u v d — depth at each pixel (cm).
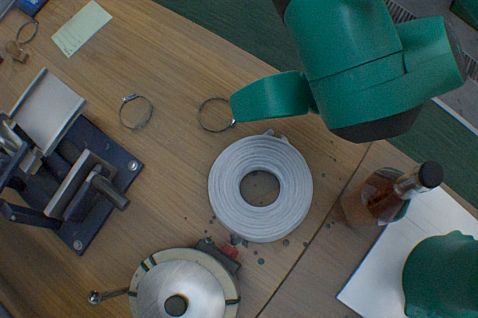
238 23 171.6
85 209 56.9
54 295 59.9
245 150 60.5
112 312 59.2
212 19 172.7
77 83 71.2
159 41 72.9
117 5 76.1
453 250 46.6
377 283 58.1
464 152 151.4
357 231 61.9
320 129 66.9
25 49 74.6
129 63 71.8
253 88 43.5
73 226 62.1
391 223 60.8
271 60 165.5
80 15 76.0
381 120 28.3
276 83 42.9
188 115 68.4
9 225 63.7
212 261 48.9
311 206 63.4
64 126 50.2
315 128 67.0
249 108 44.5
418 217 60.8
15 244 62.6
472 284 37.0
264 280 60.3
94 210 62.8
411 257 57.7
